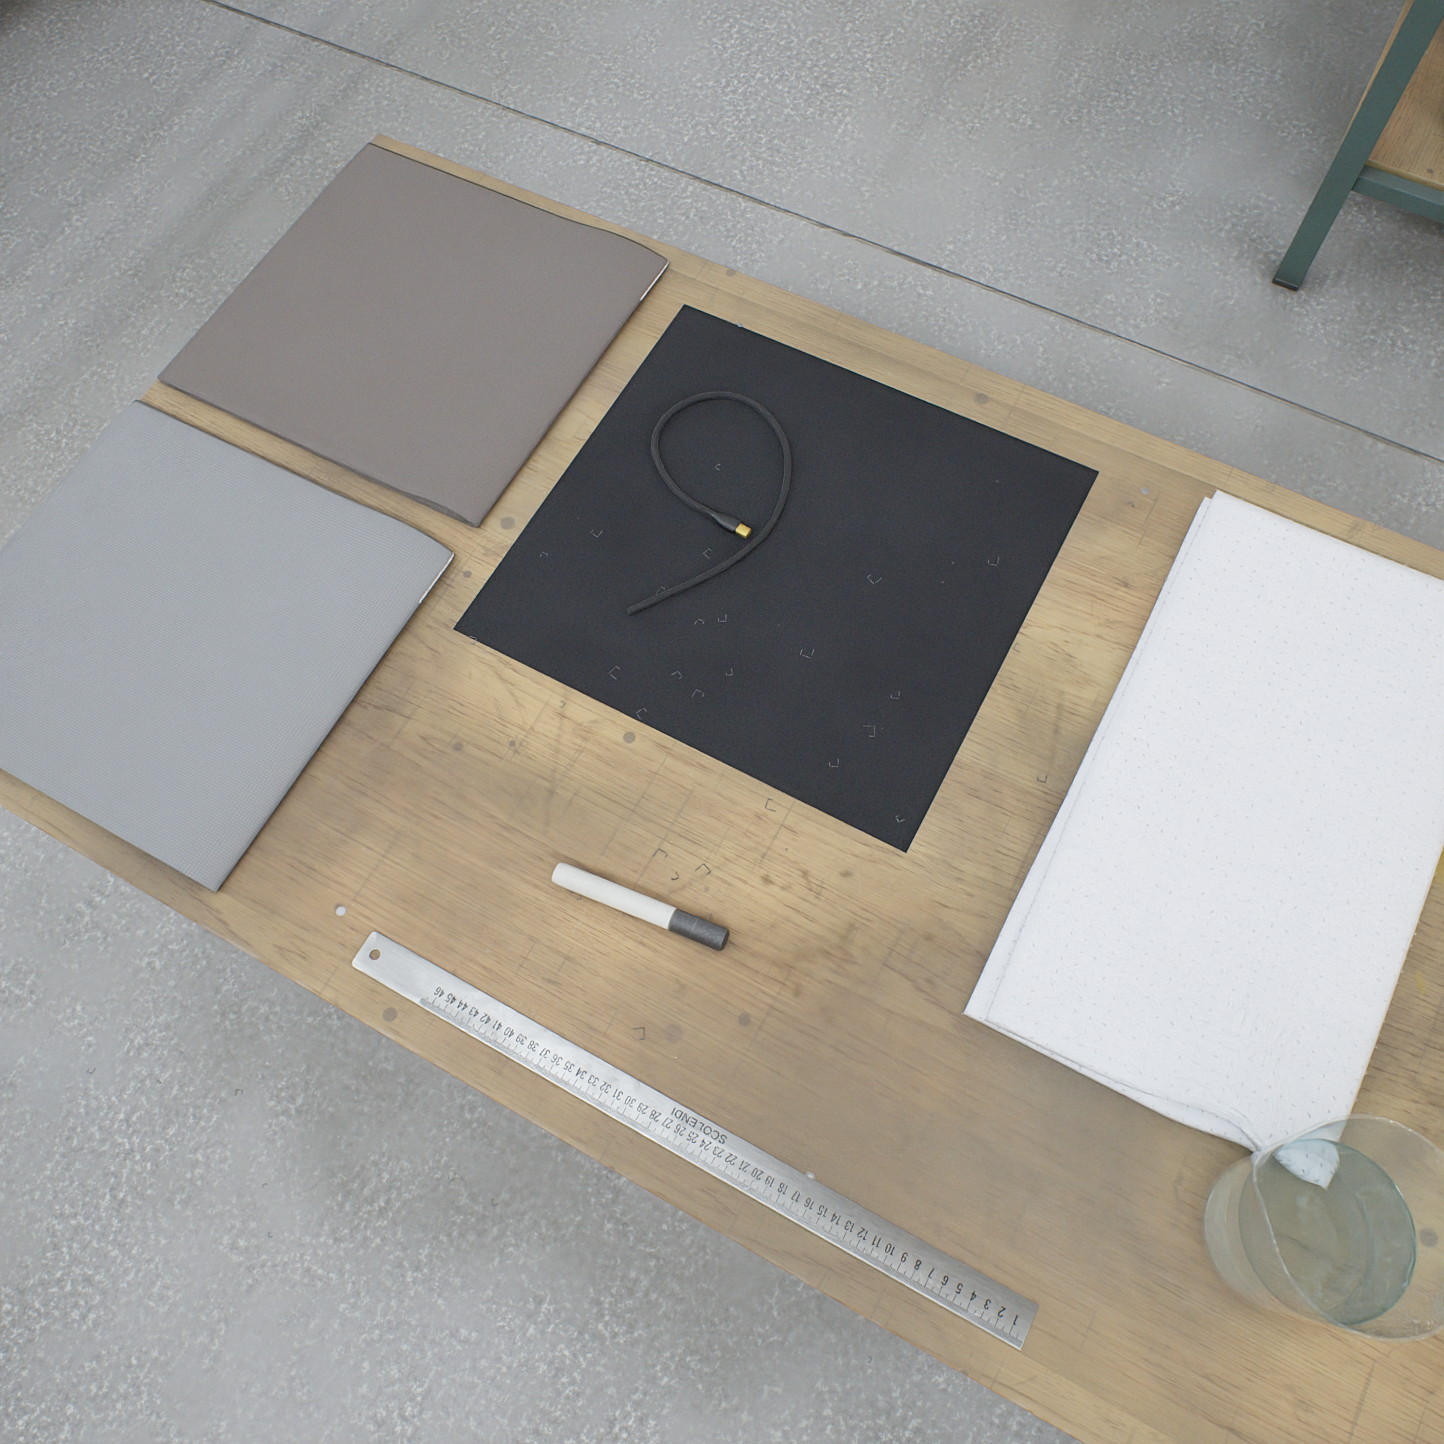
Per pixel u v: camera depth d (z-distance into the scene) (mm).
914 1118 846
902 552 1028
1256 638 955
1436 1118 833
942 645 991
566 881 907
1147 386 2051
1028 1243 811
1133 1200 819
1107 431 1071
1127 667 966
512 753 966
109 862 940
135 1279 1542
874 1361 1479
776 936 900
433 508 1059
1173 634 959
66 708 981
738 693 980
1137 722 930
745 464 1069
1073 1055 833
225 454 1079
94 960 1711
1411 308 2102
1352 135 1846
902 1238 814
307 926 915
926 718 966
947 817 933
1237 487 1044
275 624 1006
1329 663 945
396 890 924
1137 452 1061
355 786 959
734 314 1137
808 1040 869
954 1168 832
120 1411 1481
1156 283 2141
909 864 919
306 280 1161
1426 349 2066
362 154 1228
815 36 2424
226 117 2387
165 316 2184
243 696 980
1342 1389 769
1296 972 848
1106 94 2334
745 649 996
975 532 1033
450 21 2478
